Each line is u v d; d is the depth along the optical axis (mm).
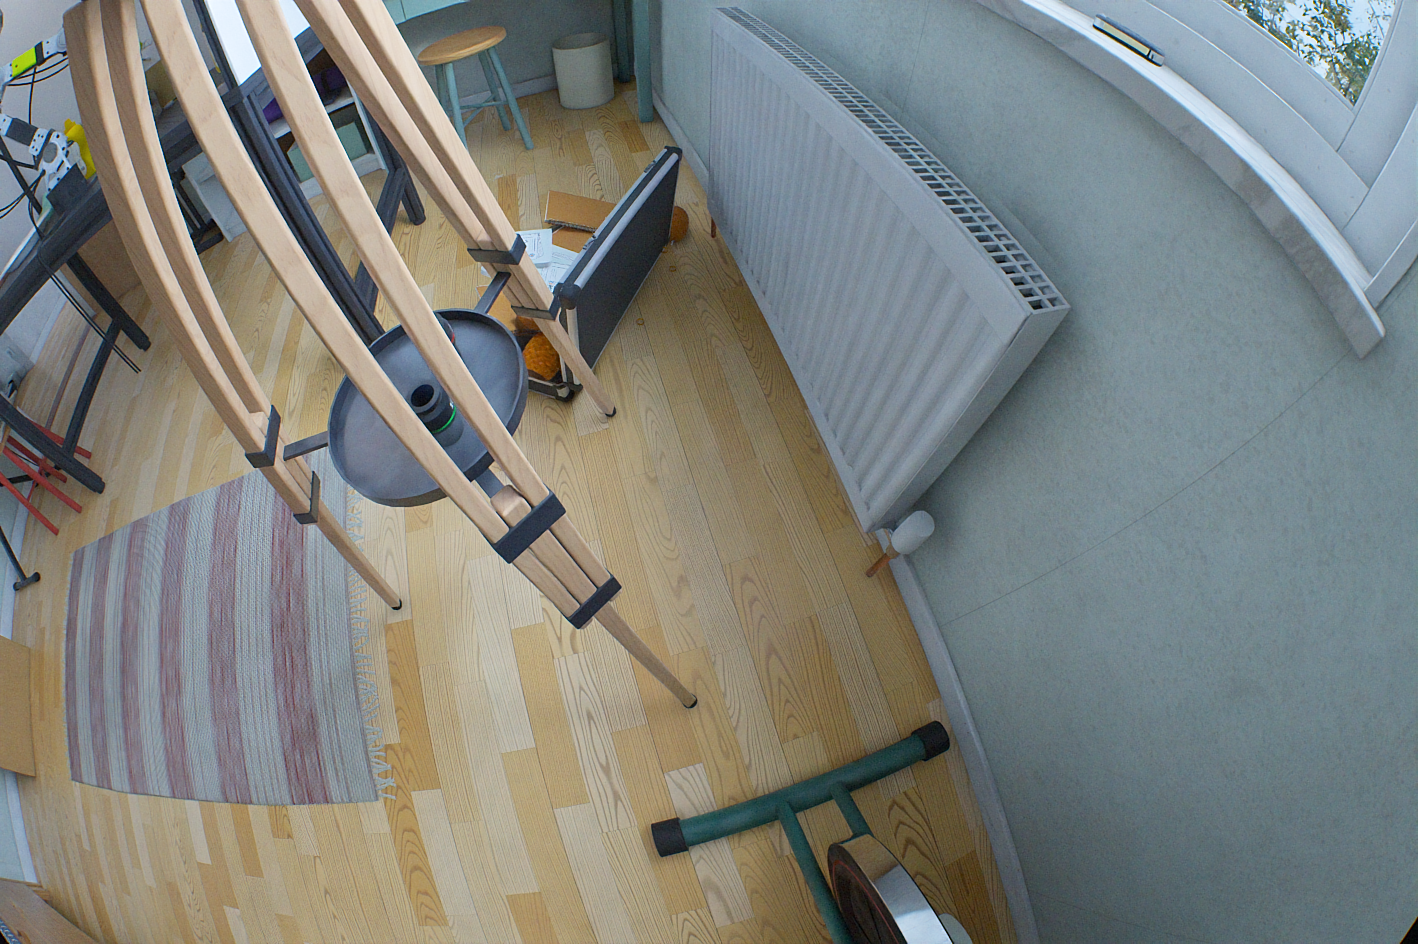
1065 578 478
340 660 792
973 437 606
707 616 871
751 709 794
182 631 768
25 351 1192
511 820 687
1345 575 148
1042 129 348
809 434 1046
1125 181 287
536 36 1655
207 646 763
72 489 920
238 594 832
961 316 455
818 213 678
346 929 526
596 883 642
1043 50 301
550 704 791
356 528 930
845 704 796
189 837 529
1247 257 202
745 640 851
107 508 902
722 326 1182
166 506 921
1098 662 431
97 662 667
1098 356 379
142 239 168
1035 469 503
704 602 883
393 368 459
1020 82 345
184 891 445
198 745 647
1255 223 185
